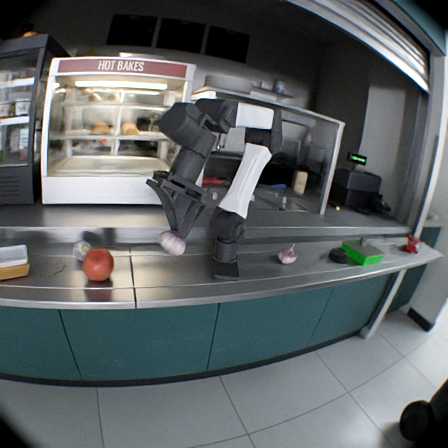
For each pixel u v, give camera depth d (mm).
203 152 482
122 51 2167
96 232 716
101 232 722
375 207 1572
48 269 559
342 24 742
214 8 2247
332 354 1514
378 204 1443
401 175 1421
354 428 956
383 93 1457
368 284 1385
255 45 2607
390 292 1497
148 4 1994
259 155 683
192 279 655
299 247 942
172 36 2270
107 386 1055
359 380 1289
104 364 944
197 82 2602
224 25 2385
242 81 883
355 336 1692
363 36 790
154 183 499
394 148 1452
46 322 773
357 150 2597
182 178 463
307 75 2981
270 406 1121
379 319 1615
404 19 763
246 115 562
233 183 697
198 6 2182
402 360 1427
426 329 1725
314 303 1239
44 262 580
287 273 754
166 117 428
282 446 888
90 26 1889
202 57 2493
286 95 2738
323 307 1287
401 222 1395
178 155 482
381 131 1537
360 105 2466
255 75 2774
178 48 2357
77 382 982
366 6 760
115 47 2117
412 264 957
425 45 907
